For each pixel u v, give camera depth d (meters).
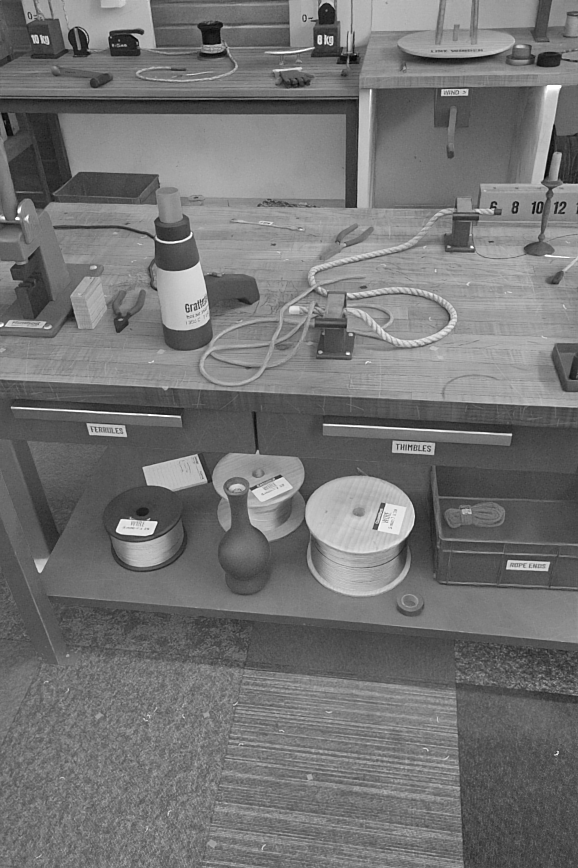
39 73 2.998
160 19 3.406
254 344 1.268
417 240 1.534
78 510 1.959
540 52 2.726
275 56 3.087
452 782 1.564
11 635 1.900
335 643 1.840
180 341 1.262
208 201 3.620
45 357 1.275
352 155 2.830
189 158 3.562
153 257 1.569
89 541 1.869
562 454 1.217
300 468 1.857
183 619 1.915
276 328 1.321
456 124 2.641
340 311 1.175
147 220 1.726
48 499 2.292
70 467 2.407
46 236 1.354
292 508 1.920
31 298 1.333
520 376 1.174
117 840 1.501
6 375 1.235
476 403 1.127
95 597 1.729
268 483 1.820
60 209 1.796
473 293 1.392
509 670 1.764
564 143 2.895
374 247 1.565
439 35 2.686
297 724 1.677
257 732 1.666
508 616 1.641
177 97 2.760
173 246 1.166
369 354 1.242
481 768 1.584
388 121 3.357
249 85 2.747
